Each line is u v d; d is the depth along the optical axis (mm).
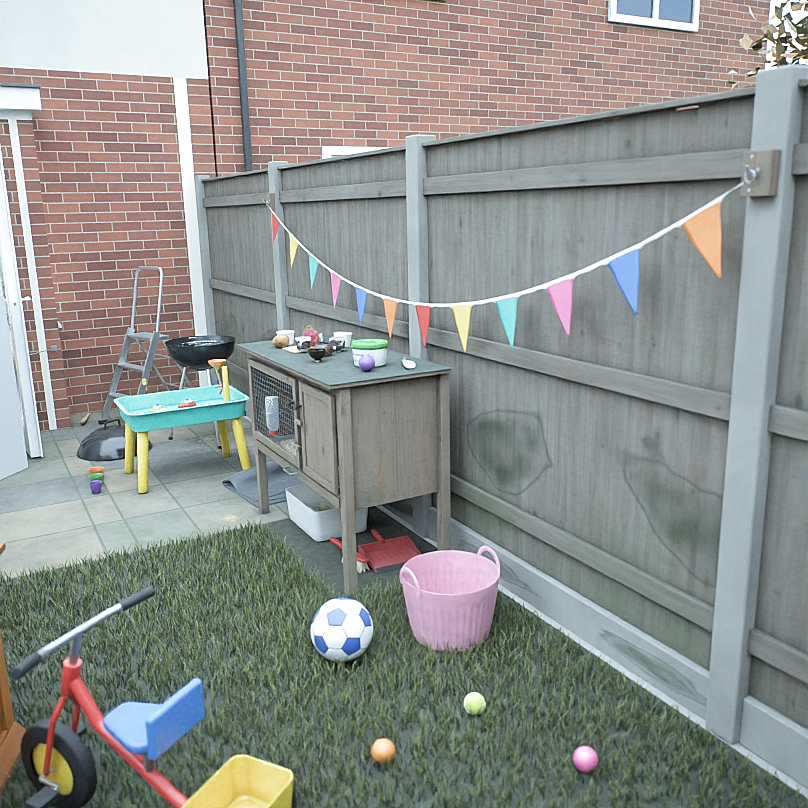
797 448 2013
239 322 6021
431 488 3343
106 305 6260
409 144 3384
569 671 2589
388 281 3825
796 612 2082
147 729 1741
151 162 6215
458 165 3170
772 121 1898
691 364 2275
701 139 2141
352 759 2256
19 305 4924
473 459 3369
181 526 3972
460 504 3514
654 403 2420
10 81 5642
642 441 2487
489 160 2986
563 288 2558
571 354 2726
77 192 5997
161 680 2637
